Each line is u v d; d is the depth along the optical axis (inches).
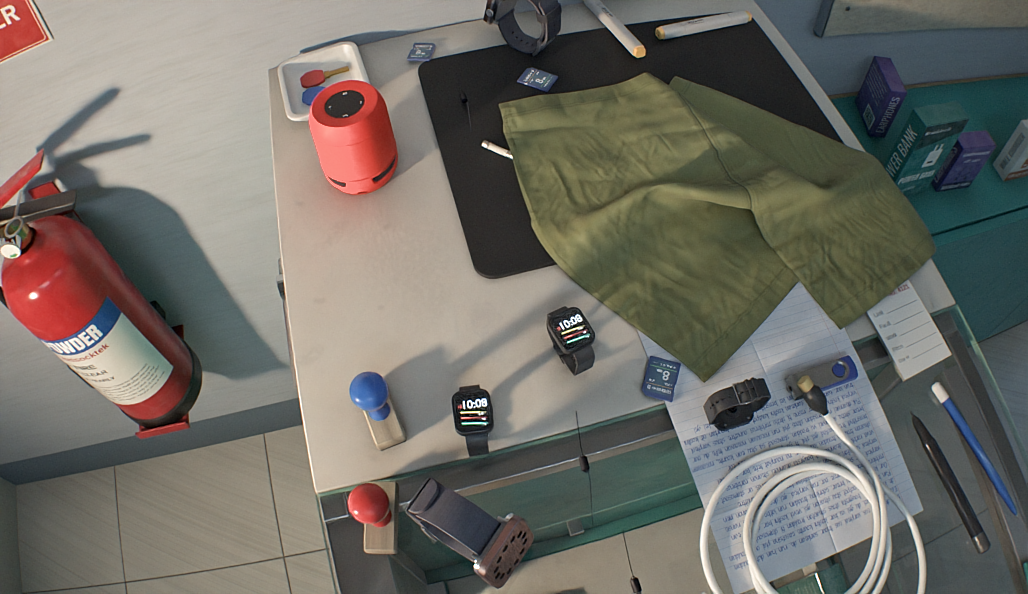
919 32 35.53
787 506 18.17
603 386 20.22
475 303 21.66
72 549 52.55
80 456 53.47
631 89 25.62
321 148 21.87
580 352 19.18
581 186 23.48
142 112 27.18
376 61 27.34
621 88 25.77
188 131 29.06
